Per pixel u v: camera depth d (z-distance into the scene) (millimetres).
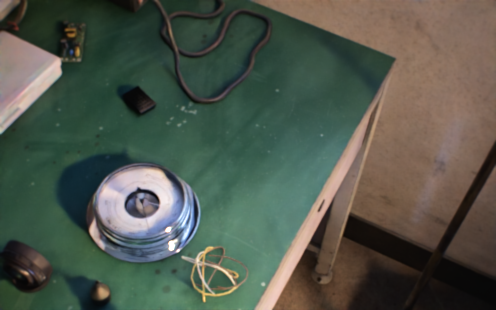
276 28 1213
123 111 1086
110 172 1021
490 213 1599
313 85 1145
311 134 1088
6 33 1110
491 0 1177
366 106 1128
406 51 1347
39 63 1080
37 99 1087
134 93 1092
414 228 1779
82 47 1150
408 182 1649
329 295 1844
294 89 1137
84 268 933
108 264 938
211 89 1124
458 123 1429
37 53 1091
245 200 1011
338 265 1895
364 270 1893
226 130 1080
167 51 1163
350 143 1102
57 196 992
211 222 986
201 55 1158
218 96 1106
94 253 946
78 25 1177
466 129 1431
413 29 1298
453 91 1369
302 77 1153
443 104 1408
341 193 1510
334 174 1089
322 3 1351
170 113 1090
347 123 1105
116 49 1157
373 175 1690
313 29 1218
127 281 927
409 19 1285
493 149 1008
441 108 1419
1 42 1098
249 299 925
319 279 1857
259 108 1109
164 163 1037
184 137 1066
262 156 1057
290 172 1045
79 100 1092
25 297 904
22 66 1074
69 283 919
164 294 920
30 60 1082
